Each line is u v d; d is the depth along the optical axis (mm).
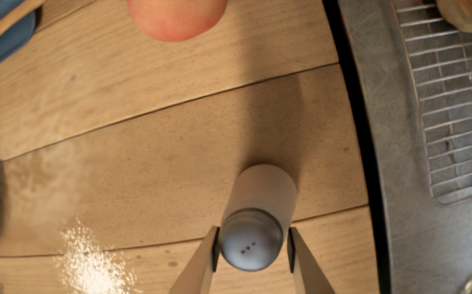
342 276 308
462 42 243
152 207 329
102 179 334
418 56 267
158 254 336
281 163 302
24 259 377
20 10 300
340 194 297
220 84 300
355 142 288
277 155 301
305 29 281
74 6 313
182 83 306
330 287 154
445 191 279
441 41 261
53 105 333
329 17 360
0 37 329
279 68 290
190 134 311
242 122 302
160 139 317
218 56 297
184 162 316
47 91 332
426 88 270
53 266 368
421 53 251
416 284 296
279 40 287
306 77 287
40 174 349
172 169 319
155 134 317
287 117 295
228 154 308
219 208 317
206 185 316
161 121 314
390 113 279
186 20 237
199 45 298
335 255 306
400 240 293
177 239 330
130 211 334
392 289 303
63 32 319
